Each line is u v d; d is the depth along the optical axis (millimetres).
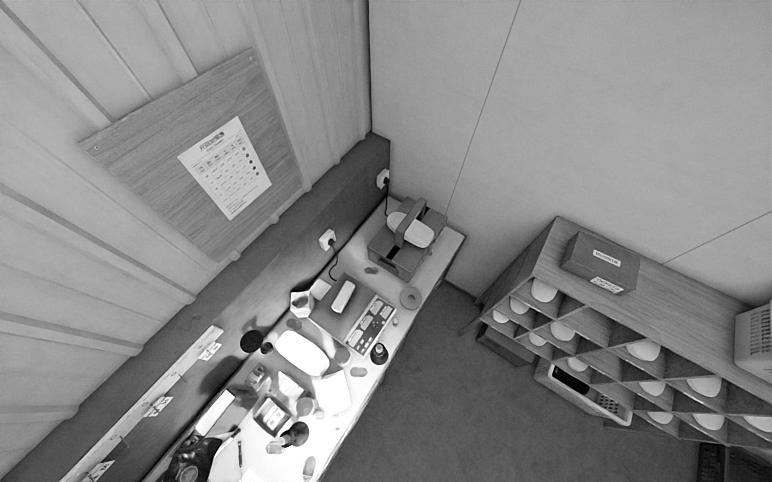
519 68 927
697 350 990
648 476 1793
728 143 779
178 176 763
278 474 1139
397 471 1773
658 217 1031
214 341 1082
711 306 1072
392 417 1915
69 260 668
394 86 1249
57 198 594
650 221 1058
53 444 831
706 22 649
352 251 1652
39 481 789
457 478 1763
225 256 1064
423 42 1038
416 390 2000
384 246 1479
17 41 449
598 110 891
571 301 1220
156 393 930
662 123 827
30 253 602
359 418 1907
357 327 1373
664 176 924
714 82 710
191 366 1039
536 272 1123
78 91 533
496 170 1276
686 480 1788
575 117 941
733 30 636
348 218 1559
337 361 1252
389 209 1809
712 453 1787
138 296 867
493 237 1631
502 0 823
